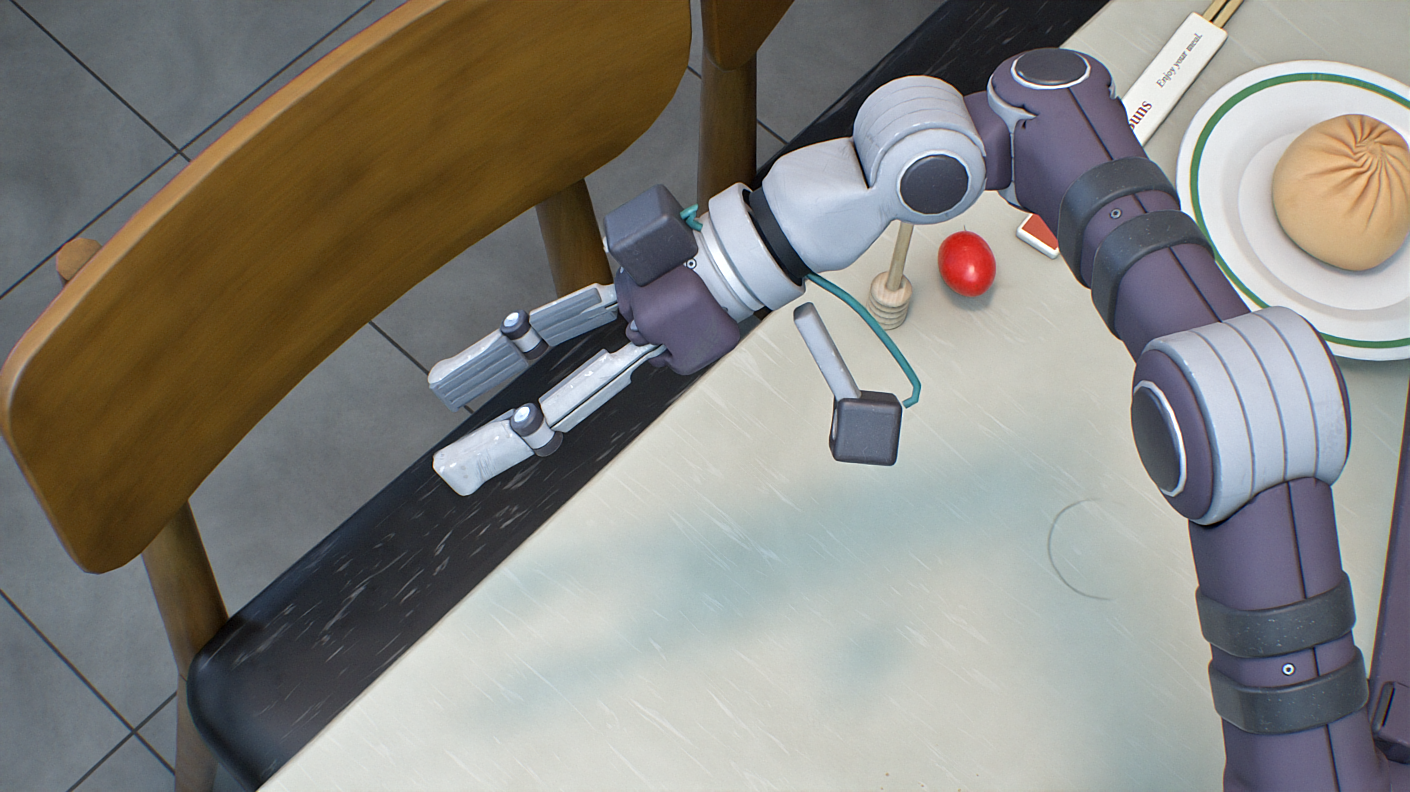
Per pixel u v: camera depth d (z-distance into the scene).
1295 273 1.143
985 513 1.072
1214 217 1.143
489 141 1.219
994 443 1.089
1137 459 1.090
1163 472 0.667
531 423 0.780
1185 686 1.036
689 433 1.082
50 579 1.813
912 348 1.111
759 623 1.038
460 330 1.946
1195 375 0.649
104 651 1.787
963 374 1.106
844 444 0.807
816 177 0.762
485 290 1.967
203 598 1.299
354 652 1.318
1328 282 1.141
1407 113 1.184
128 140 2.018
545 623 1.031
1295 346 0.655
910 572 1.055
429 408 1.909
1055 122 0.737
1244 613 0.666
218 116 2.036
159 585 1.279
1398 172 1.118
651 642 1.030
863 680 1.028
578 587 1.041
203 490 1.860
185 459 1.168
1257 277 1.129
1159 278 0.689
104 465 1.101
